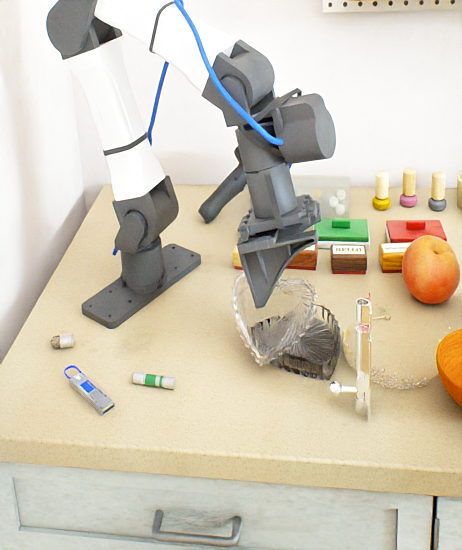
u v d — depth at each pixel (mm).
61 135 1360
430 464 796
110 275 1160
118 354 989
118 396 918
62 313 1079
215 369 951
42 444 863
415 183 1286
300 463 815
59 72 1352
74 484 916
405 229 1186
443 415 857
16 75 1165
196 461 836
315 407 881
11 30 1147
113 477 895
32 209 1225
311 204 960
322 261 1158
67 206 1390
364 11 1255
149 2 953
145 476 887
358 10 1255
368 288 1087
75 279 1156
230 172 1423
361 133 1359
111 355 988
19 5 1177
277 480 827
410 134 1346
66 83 1388
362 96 1338
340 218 1230
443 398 881
